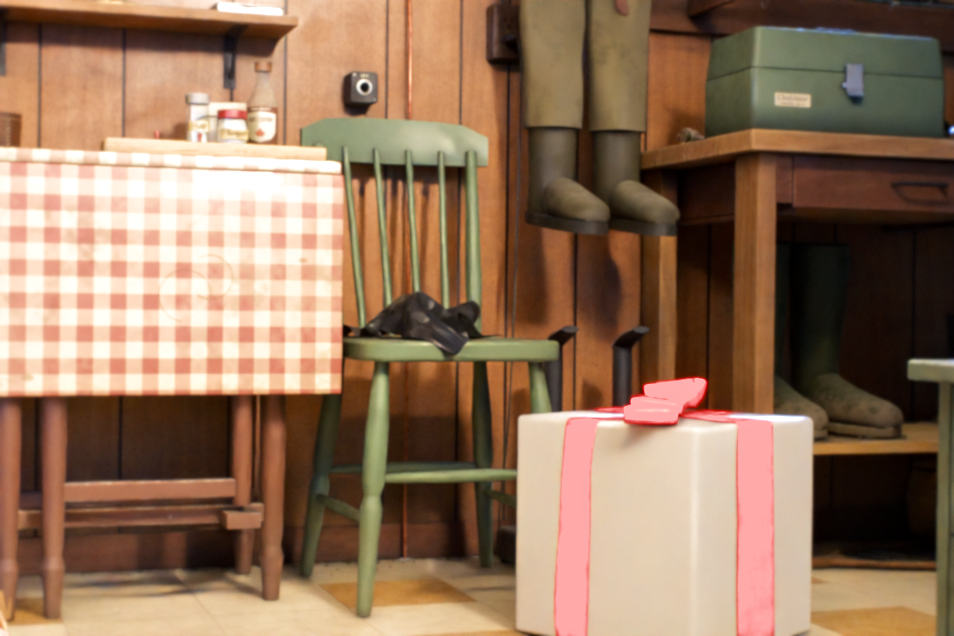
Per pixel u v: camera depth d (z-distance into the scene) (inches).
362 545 98.21
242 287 98.28
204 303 97.52
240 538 112.38
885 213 115.70
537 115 115.36
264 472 102.72
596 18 117.72
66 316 94.83
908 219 123.06
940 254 136.35
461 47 121.89
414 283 114.64
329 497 108.50
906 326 135.34
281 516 103.14
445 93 121.52
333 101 118.65
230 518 99.23
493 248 122.99
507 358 101.15
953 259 136.79
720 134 113.56
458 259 122.06
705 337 129.10
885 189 111.90
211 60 115.62
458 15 121.77
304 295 99.57
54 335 94.62
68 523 98.80
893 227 131.62
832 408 118.33
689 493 85.42
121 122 113.58
